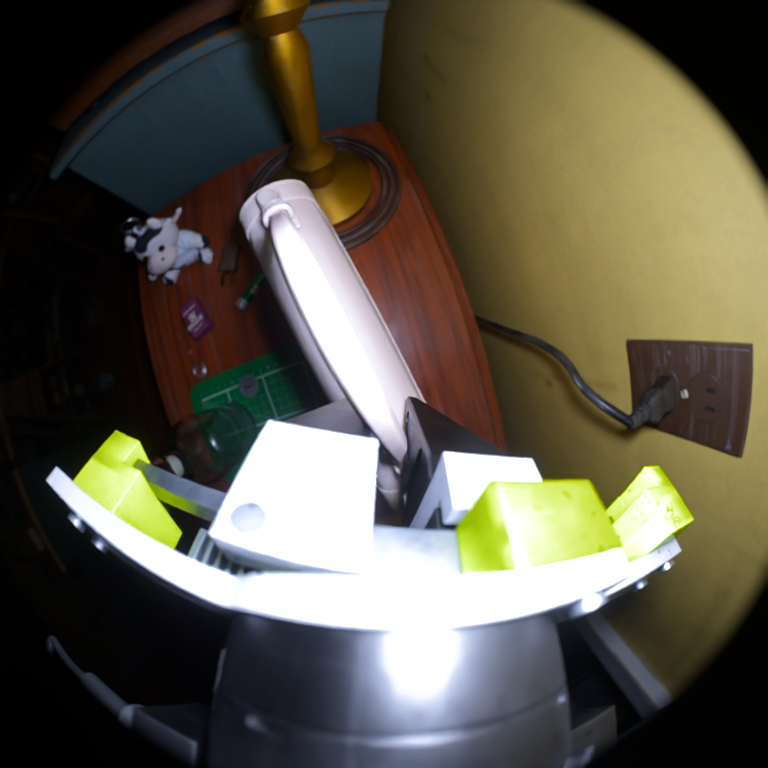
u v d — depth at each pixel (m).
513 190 0.209
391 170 0.259
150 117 0.101
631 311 0.137
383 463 0.127
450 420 0.094
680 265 0.078
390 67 0.234
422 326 0.285
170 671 0.985
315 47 0.114
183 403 0.274
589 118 0.077
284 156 0.242
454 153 0.265
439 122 0.246
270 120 0.224
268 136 0.256
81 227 0.492
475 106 0.170
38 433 0.461
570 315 0.214
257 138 0.250
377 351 0.121
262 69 0.124
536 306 0.265
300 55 0.062
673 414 0.111
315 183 0.221
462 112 0.194
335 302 0.060
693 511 0.086
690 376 0.091
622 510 0.051
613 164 0.088
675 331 0.100
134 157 0.142
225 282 0.262
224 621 1.163
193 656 1.248
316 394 0.283
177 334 0.263
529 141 0.146
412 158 0.388
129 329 0.911
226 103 0.155
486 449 0.073
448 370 0.293
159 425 0.984
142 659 0.783
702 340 0.078
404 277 0.278
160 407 0.975
